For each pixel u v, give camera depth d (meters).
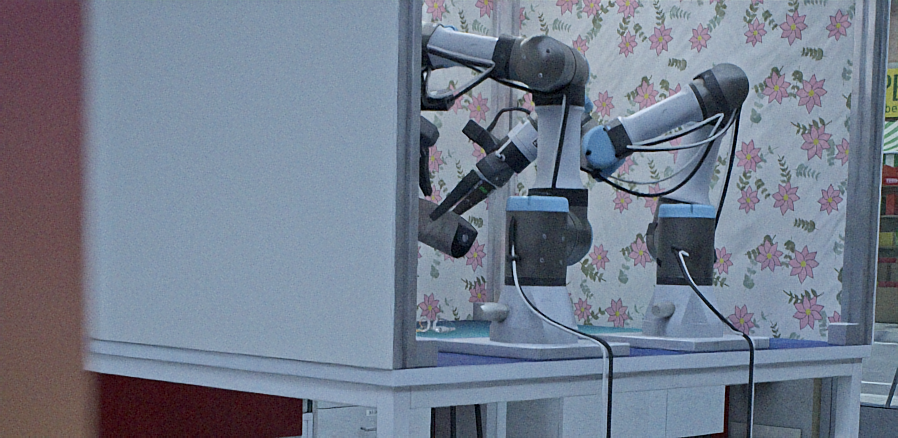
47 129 0.080
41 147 0.080
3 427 0.080
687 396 7.058
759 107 2.937
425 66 2.402
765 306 2.957
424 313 3.282
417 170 2.025
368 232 2.035
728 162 2.631
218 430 3.129
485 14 3.320
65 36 0.081
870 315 2.796
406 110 2.015
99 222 2.464
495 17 3.328
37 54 0.080
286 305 2.160
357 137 2.038
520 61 2.326
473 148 3.333
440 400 2.107
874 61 2.727
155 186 2.354
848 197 2.776
